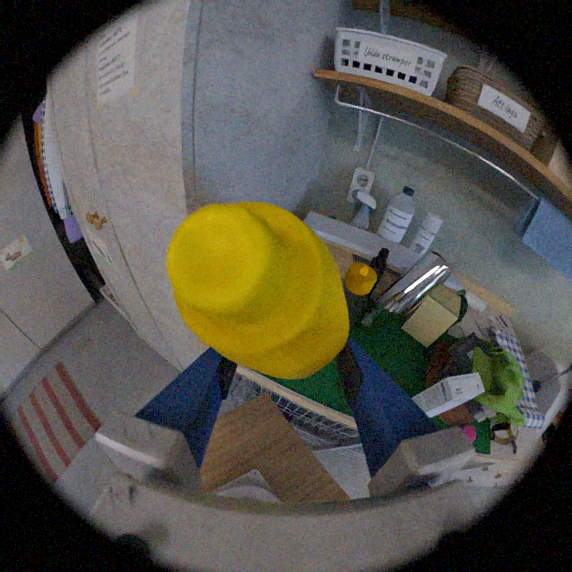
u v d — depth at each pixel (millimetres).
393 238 565
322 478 296
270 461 316
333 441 709
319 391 345
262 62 205
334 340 76
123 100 181
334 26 274
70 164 371
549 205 217
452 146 422
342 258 589
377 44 233
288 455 328
